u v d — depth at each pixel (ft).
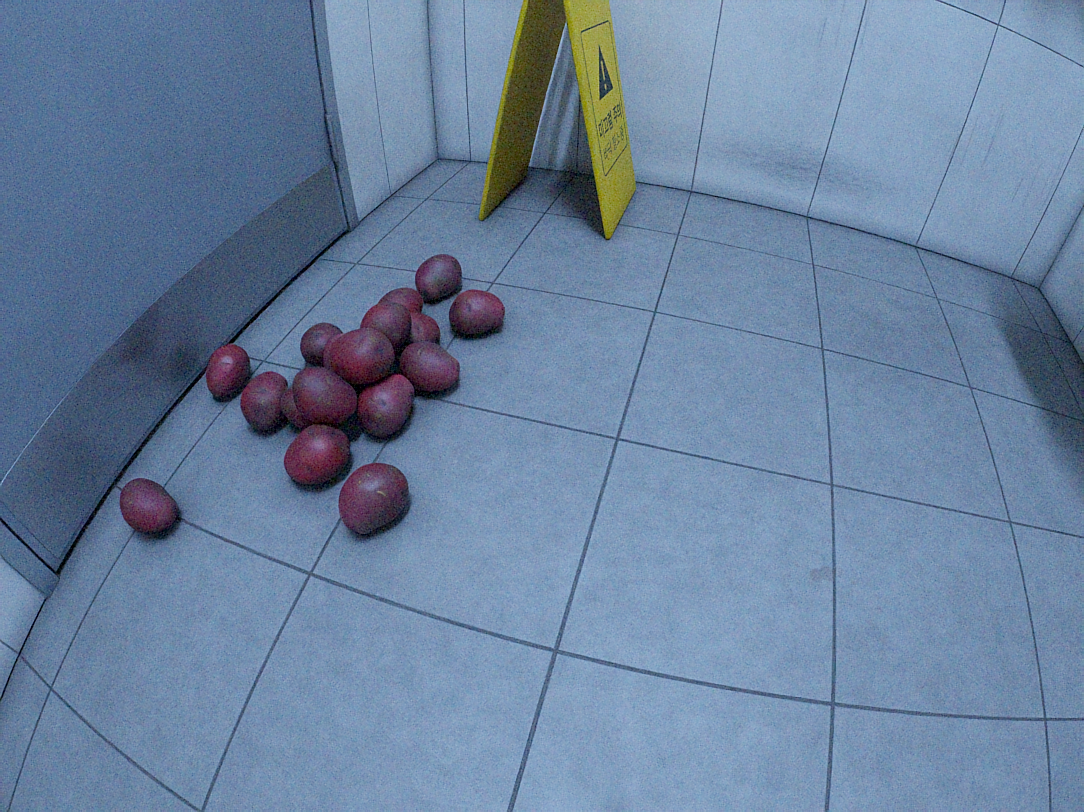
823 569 2.060
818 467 2.410
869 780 1.517
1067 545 2.217
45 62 0.900
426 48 3.598
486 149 4.274
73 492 1.630
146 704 1.349
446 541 1.990
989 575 2.084
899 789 1.493
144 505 1.672
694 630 1.856
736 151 3.923
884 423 2.648
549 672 1.711
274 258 2.767
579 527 2.095
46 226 1.235
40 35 0.809
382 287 3.025
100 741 1.190
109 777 1.118
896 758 1.567
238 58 1.942
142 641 1.496
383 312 2.241
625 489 2.235
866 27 2.995
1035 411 2.875
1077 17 2.362
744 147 3.885
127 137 1.499
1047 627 1.915
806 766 1.551
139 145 1.584
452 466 2.224
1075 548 2.207
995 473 2.493
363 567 1.873
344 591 1.798
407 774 1.422
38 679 1.227
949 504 2.332
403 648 1.695
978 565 2.116
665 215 3.905
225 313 2.481
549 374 2.643
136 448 2.015
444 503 2.101
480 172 4.219
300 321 2.774
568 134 4.071
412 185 3.998
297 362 2.549
